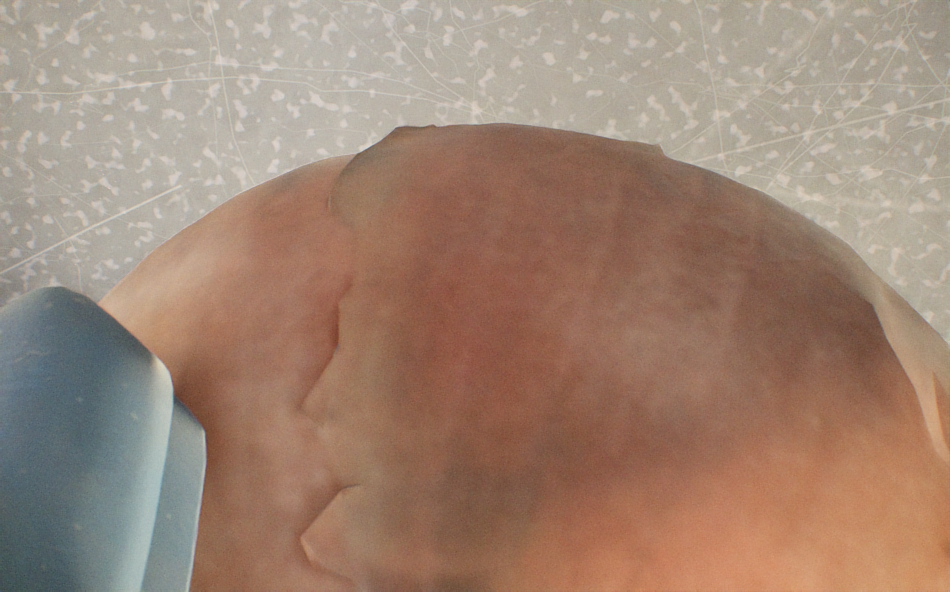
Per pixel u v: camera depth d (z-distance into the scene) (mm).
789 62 211
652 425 106
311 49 214
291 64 215
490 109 217
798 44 210
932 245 224
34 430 93
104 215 229
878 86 212
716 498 105
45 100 220
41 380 96
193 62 216
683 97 215
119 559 90
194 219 228
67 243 231
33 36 215
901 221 222
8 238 232
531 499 104
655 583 103
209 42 214
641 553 104
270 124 220
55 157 224
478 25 211
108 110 220
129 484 94
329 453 107
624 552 104
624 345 109
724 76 213
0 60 217
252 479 108
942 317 229
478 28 211
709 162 219
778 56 211
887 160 217
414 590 104
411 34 212
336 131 220
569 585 103
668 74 213
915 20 207
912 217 222
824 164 218
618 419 106
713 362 109
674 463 105
